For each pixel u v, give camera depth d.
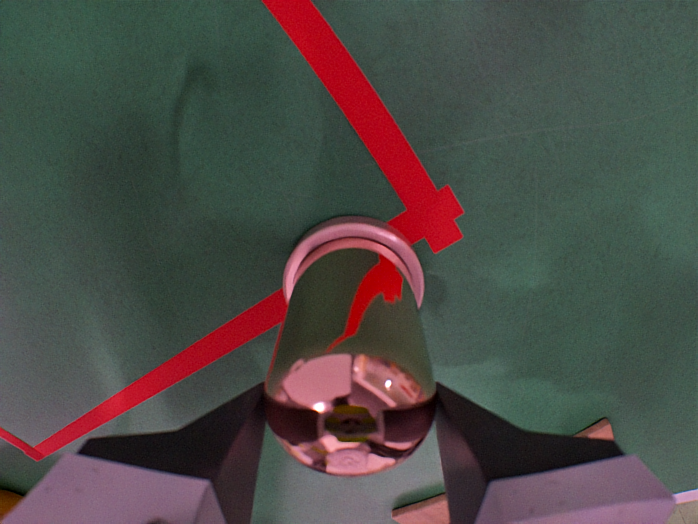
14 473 0.321
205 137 0.165
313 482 0.280
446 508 0.283
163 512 0.057
